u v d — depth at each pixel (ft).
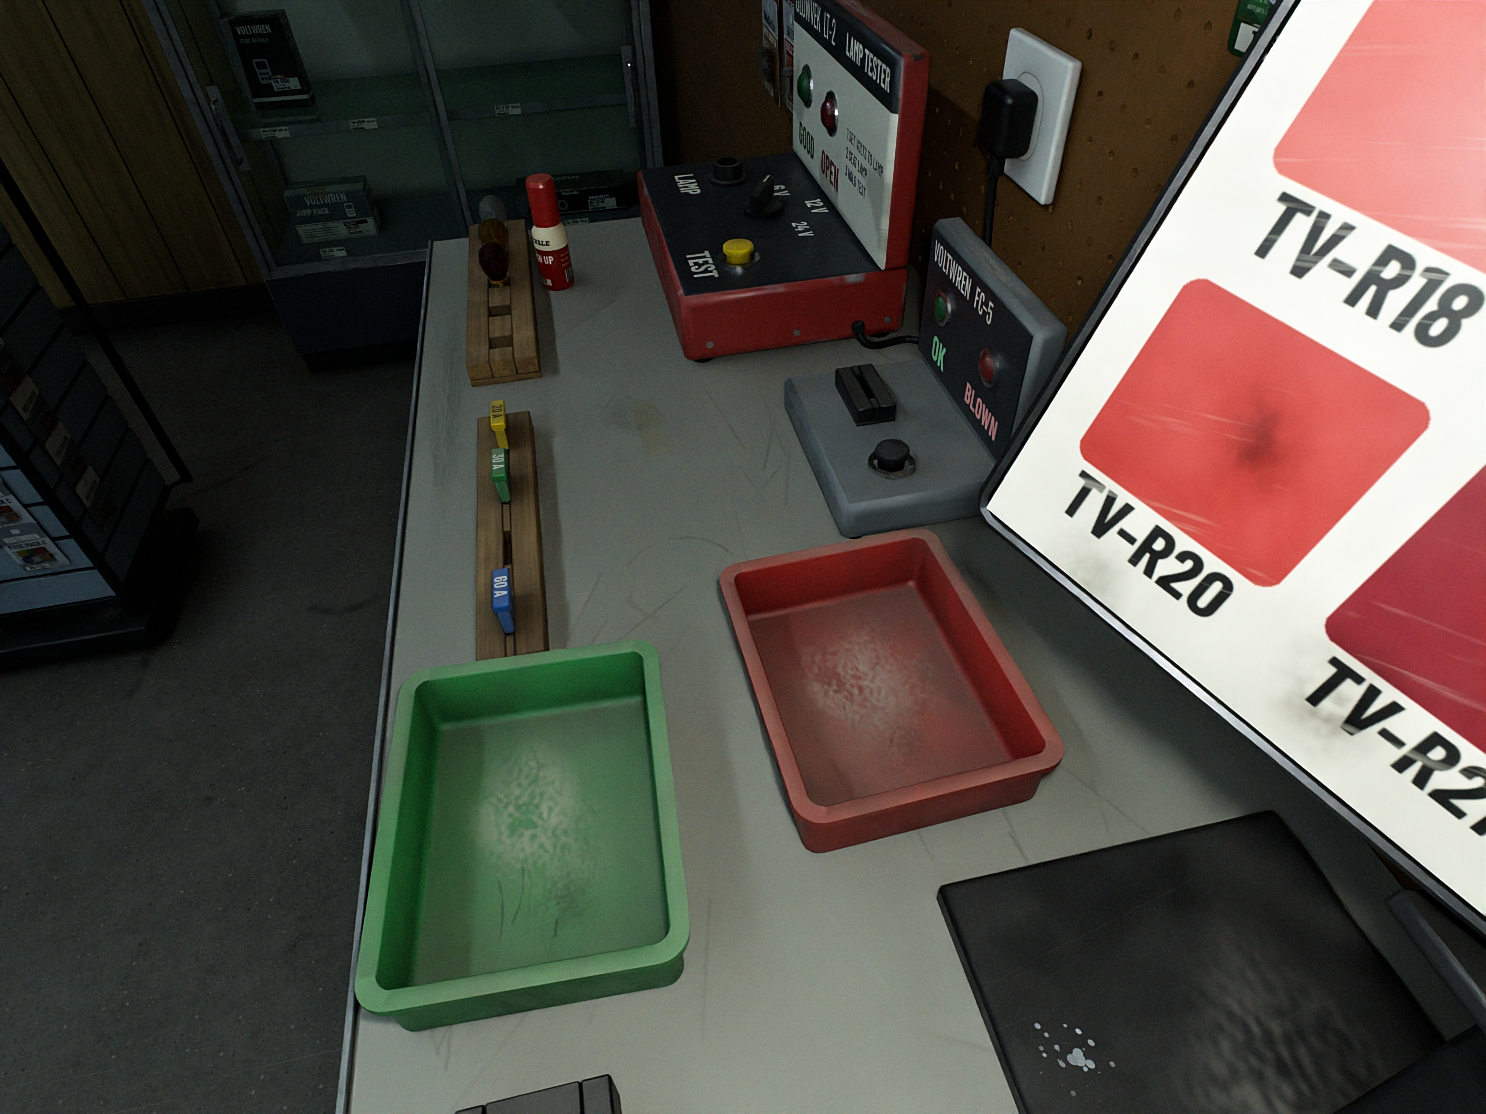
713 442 2.040
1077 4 1.672
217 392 7.823
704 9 5.312
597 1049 1.117
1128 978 1.122
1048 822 1.324
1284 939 1.151
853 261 2.247
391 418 7.444
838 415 1.923
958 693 1.489
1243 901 1.189
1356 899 1.225
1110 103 1.624
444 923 1.231
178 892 4.450
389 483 6.805
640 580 1.721
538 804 1.361
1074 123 1.747
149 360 8.262
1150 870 1.224
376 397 7.685
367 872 1.299
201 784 4.904
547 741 1.445
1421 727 0.631
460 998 1.042
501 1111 0.993
